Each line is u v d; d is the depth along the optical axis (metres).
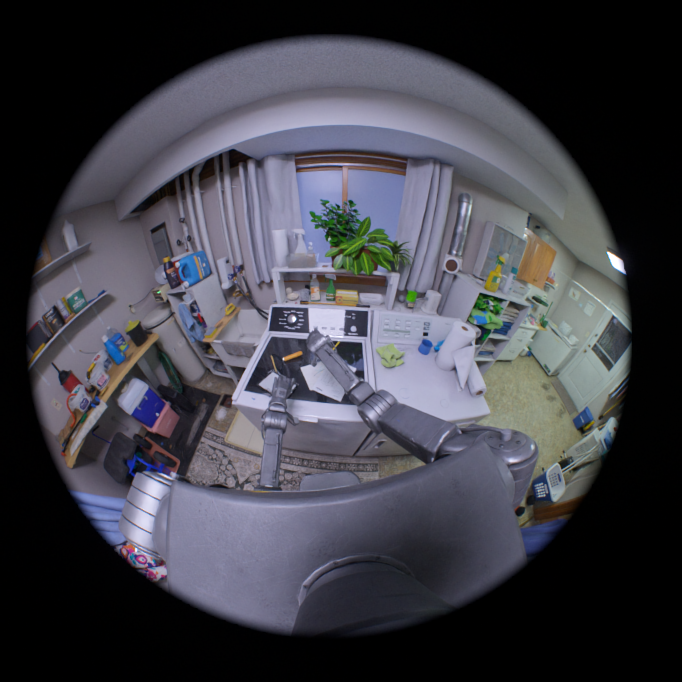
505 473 0.068
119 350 0.746
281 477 1.057
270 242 1.176
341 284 1.424
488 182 0.542
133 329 0.847
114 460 0.396
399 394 0.742
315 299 1.296
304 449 1.163
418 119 0.299
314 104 0.309
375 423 0.340
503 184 0.448
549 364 1.493
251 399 0.678
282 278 1.246
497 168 0.332
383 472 1.089
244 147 0.507
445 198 0.711
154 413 0.979
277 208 0.973
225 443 1.227
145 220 0.836
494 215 0.749
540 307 1.656
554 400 1.098
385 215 1.035
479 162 0.378
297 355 0.874
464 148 0.335
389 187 0.883
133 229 0.782
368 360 0.864
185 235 1.066
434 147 0.434
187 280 0.987
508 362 1.931
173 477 0.103
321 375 0.797
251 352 1.155
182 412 1.392
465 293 0.992
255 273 1.288
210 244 1.217
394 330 1.012
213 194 0.904
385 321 1.005
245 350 1.136
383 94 0.228
